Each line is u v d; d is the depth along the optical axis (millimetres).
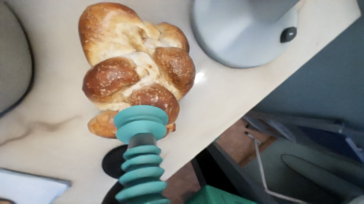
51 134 174
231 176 542
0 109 136
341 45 293
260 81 224
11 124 160
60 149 183
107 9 106
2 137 162
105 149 198
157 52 121
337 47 302
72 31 146
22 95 145
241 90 221
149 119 62
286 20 163
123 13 111
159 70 134
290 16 166
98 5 105
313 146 805
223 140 1368
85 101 171
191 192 1474
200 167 720
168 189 1405
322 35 224
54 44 146
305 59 231
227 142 1390
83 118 177
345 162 935
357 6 222
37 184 181
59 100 164
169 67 122
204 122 224
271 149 1399
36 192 183
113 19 111
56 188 187
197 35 167
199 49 184
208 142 239
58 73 155
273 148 1392
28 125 164
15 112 157
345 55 307
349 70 333
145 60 124
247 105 234
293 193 997
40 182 181
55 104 164
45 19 138
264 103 900
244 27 151
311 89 484
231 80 211
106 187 219
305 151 1163
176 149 228
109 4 106
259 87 227
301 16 204
